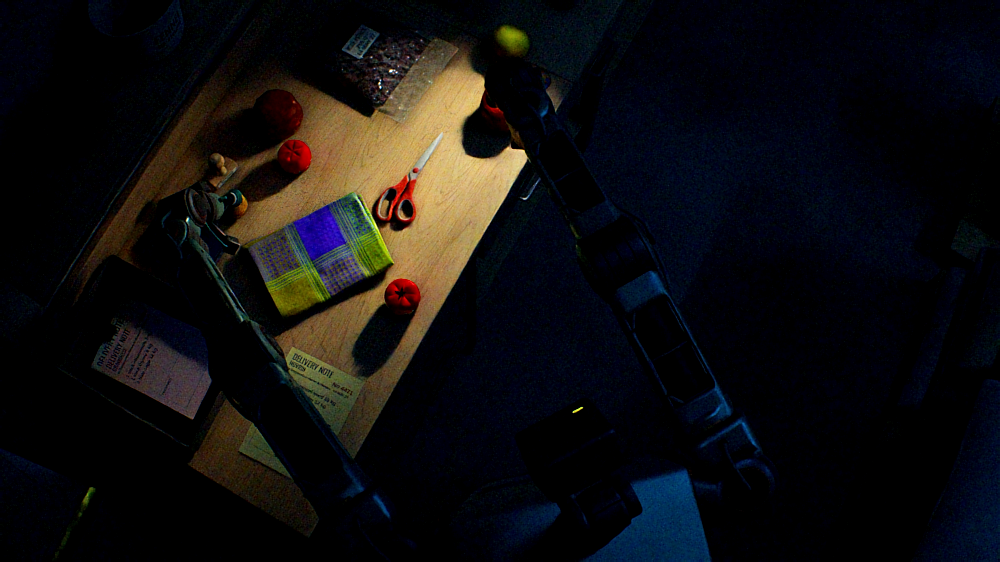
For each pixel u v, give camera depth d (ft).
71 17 4.427
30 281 4.138
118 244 5.872
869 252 9.319
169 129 5.878
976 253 8.971
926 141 9.747
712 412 4.413
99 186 4.296
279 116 6.040
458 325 7.469
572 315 8.975
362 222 6.008
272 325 5.833
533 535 4.202
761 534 8.440
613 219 4.497
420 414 7.795
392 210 6.060
